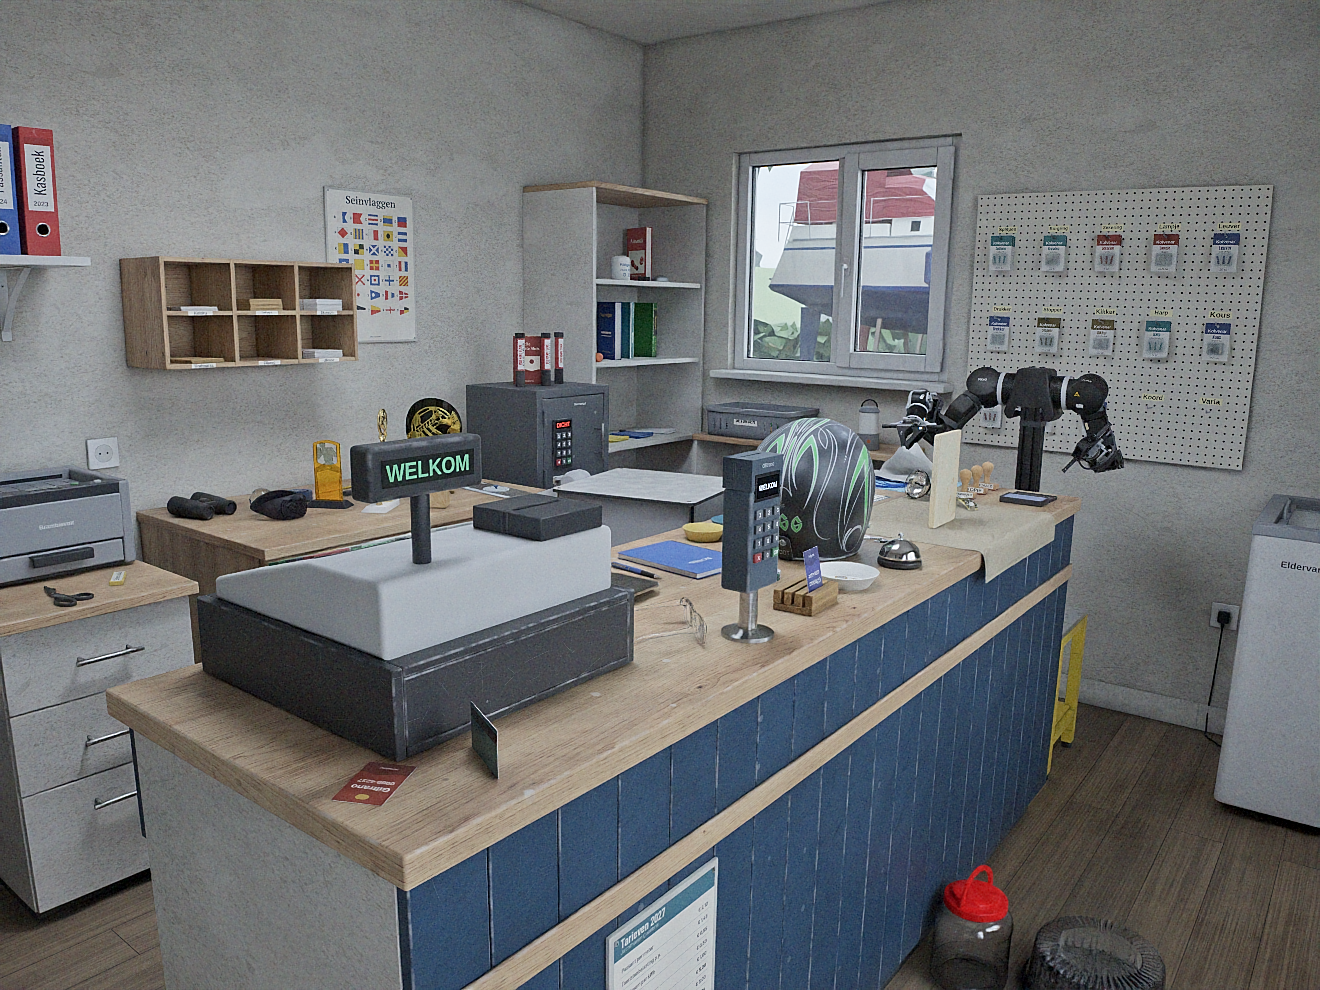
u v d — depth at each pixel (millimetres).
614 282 3828
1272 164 2961
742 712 1319
